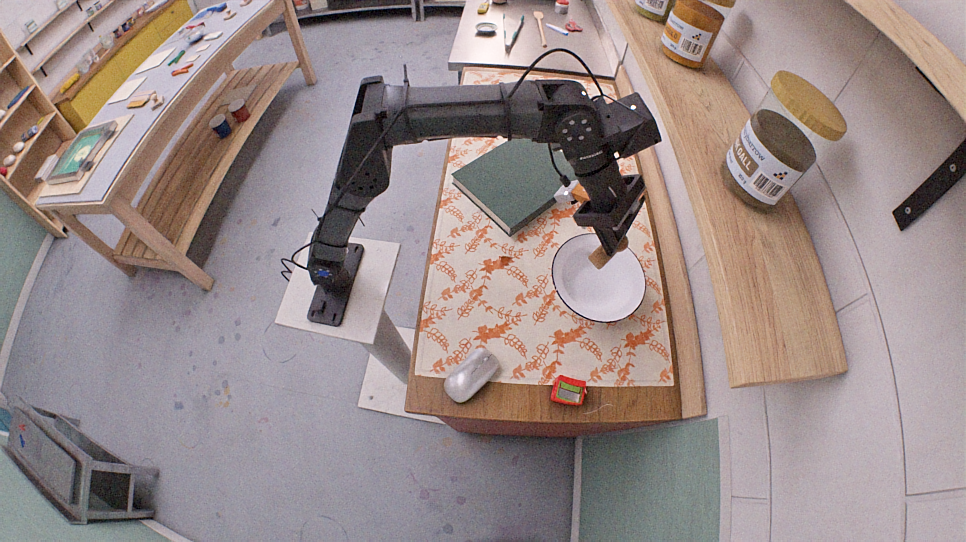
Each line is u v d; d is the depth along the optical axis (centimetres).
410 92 36.0
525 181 83.6
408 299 169.0
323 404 142.8
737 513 38.9
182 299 163.7
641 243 80.2
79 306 154.9
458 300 72.6
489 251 78.3
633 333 69.4
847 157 27.9
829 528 21.4
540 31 129.3
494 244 79.1
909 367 17.9
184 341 151.9
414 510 122.8
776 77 26.5
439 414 61.5
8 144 115.4
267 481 123.2
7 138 113.0
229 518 111.6
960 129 11.6
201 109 213.5
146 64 144.0
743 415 44.7
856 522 18.1
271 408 139.9
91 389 129.4
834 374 27.0
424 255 180.9
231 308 162.9
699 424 56.4
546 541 116.9
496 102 35.0
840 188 29.5
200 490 115.7
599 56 122.8
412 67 267.7
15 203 133.7
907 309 19.2
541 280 75.1
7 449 58.4
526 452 135.9
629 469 82.8
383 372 150.2
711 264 34.3
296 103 246.8
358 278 71.7
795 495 29.0
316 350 154.9
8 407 103.7
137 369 140.7
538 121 37.1
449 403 62.6
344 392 146.1
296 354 153.4
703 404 55.3
